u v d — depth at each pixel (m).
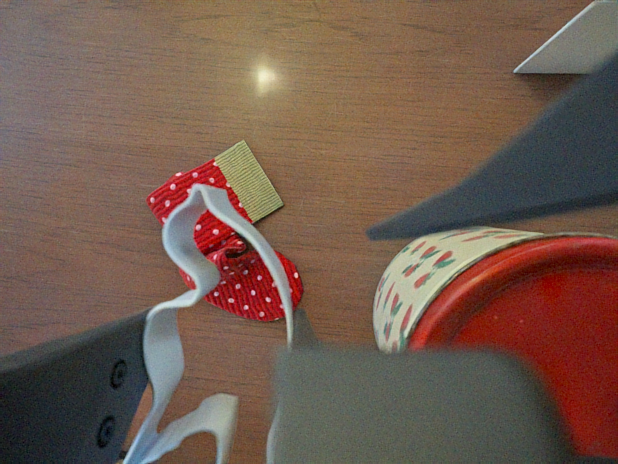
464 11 0.341
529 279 0.179
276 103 0.356
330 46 0.351
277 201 0.356
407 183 0.351
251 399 0.371
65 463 0.092
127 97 0.366
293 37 0.353
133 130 0.367
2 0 0.371
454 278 0.192
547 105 0.339
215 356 0.371
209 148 0.363
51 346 0.092
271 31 0.354
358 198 0.355
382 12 0.346
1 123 0.377
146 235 0.371
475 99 0.343
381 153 0.351
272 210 0.358
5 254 0.382
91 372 0.100
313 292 0.362
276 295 0.359
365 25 0.347
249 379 0.370
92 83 0.368
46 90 0.372
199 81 0.361
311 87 0.353
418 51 0.345
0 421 0.073
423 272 0.247
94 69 0.367
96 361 0.102
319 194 0.357
